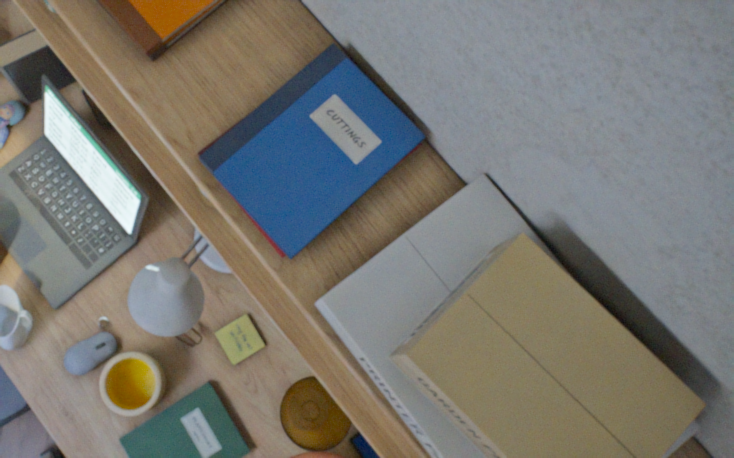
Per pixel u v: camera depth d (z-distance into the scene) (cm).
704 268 52.9
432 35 63.2
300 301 73.4
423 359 59.9
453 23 59.3
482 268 64.2
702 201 48.5
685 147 46.6
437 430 65.3
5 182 155.0
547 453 58.2
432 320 63.0
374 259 68.9
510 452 58.2
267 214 72.6
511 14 52.4
